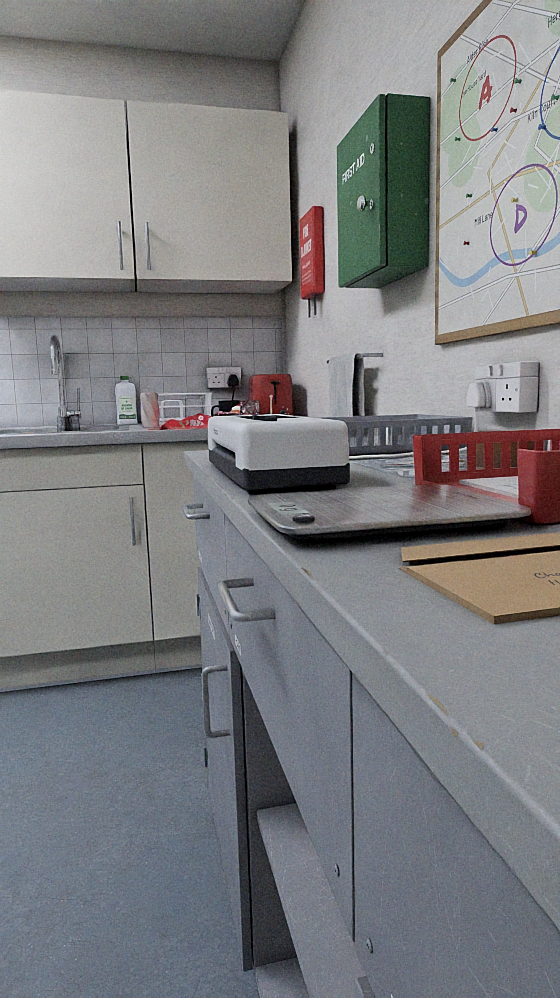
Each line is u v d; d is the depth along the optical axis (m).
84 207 2.280
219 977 1.119
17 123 2.193
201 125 2.331
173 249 2.371
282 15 2.325
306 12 2.232
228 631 0.951
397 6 1.526
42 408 2.618
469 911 0.253
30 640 2.182
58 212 2.263
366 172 1.462
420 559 0.427
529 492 0.547
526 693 0.246
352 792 0.398
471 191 1.225
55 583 2.174
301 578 0.427
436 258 1.380
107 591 2.219
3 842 1.477
